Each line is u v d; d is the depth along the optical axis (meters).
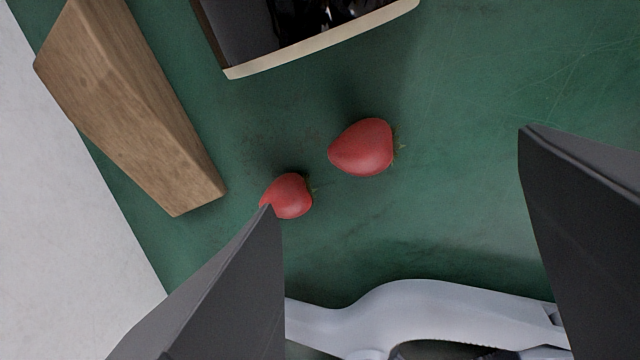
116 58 0.140
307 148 0.156
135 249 0.265
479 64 0.112
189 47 0.151
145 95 0.150
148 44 0.159
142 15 0.152
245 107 0.157
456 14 0.107
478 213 0.141
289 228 0.190
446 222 0.149
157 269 0.278
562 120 0.111
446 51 0.113
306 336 0.197
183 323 0.068
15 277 0.185
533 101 0.112
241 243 0.090
